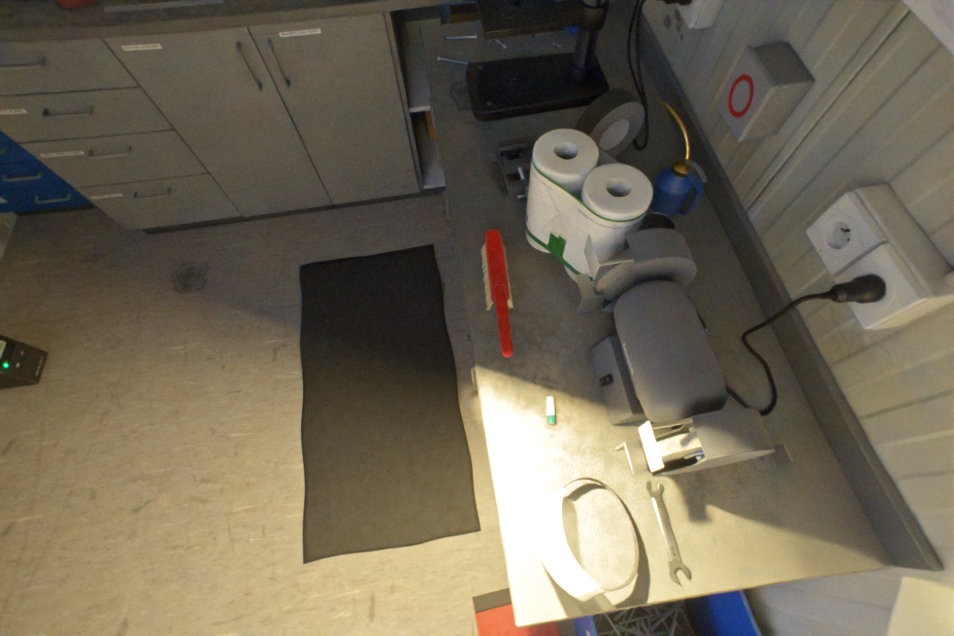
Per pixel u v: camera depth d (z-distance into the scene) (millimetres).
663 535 699
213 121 1535
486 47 1235
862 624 781
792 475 736
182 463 1612
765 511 714
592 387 810
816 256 745
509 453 764
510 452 765
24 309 1905
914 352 614
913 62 571
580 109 1120
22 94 1393
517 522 717
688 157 864
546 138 769
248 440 1641
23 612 1436
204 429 1663
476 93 1111
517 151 1017
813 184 731
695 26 909
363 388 1709
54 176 1898
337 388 1710
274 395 1712
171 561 1477
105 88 1396
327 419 1658
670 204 934
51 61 1317
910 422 635
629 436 771
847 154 666
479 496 1537
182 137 1573
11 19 1234
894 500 663
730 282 895
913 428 632
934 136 558
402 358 1757
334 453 1604
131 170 1665
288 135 1627
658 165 1033
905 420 641
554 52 1218
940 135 552
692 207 917
